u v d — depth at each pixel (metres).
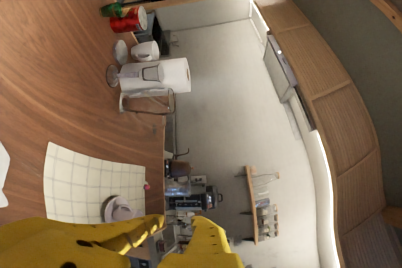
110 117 0.403
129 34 0.684
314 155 0.739
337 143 0.596
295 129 1.065
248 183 0.736
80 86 0.332
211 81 1.671
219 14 2.276
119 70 0.536
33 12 0.248
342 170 0.395
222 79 1.667
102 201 0.182
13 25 0.197
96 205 0.153
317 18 1.373
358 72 0.836
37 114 0.188
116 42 0.546
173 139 1.158
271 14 1.759
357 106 0.735
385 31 0.609
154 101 0.435
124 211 0.175
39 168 0.114
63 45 0.315
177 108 1.475
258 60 1.768
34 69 0.221
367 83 0.722
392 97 0.435
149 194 0.383
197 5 2.168
